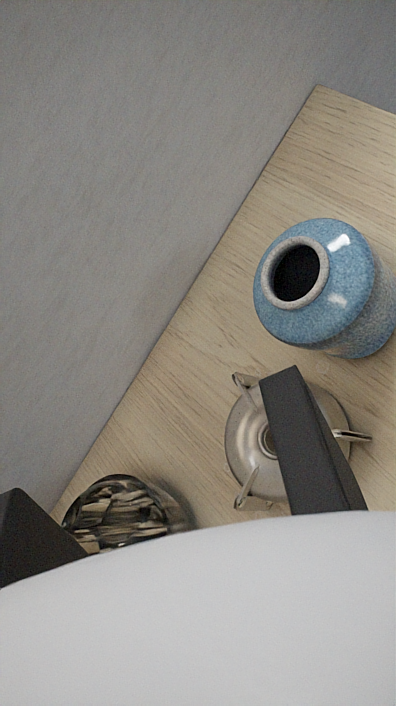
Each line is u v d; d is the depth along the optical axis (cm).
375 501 36.4
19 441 48.0
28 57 31.5
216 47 37.8
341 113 42.4
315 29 41.6
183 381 47.7
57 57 32.4
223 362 45.5
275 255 33.9
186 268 47.8
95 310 44.7
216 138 42.1
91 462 53.1
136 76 35.8
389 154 39.5
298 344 34.0
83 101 34.8
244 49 39.1
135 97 36.6
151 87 36.8
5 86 31.7
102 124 36.3
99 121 36.1
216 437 44.8
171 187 42.2
